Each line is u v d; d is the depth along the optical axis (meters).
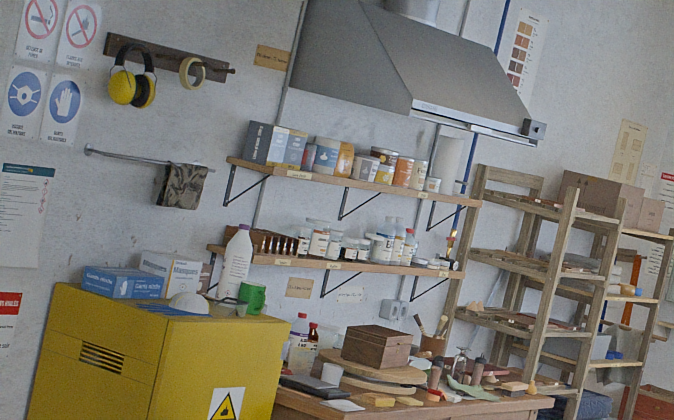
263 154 5.451
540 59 7.372
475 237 7.241
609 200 7.579
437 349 6.823
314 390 5.421
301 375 5.577
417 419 5.680
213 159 5.429
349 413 5.280
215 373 4.934
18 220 4.683
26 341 4.840
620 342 8.385
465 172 6.924
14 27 4.484
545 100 7.520
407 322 6.884
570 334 7.211
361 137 6.207
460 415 5.971
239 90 5.461
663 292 8.937
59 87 4.697
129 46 4.816
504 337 7.607
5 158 4.578
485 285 7.445
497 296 7.582
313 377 5.778
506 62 7.092
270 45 5.552
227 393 5.016
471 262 7.266
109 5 4.800
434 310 7.070
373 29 5.568
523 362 7.966
